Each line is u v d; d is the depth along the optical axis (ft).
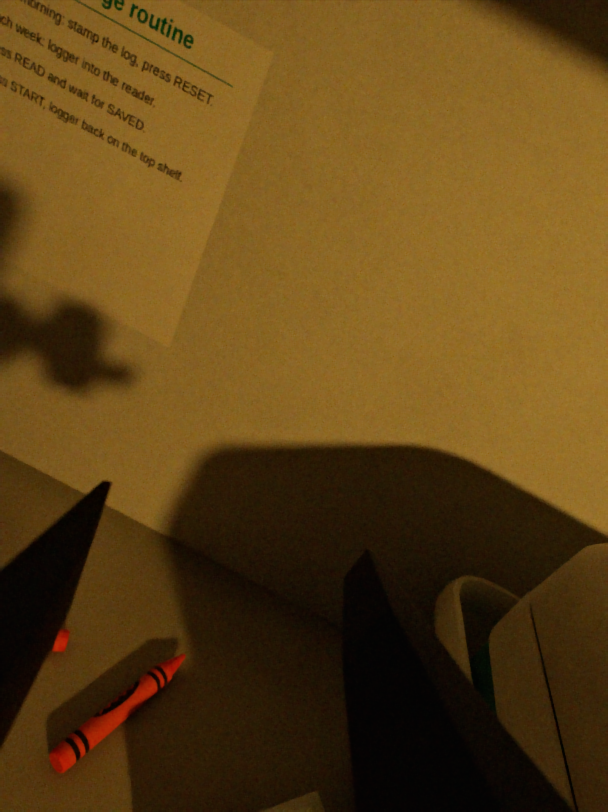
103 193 1.097
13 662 0.170
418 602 1.409
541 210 0.949
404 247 1.025
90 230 1.139
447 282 1.037
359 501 1.307
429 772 0.236
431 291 1.051
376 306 1.087
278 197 1.034
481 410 1.138
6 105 1.060
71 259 1.180
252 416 1.265
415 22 0.869
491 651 0.887
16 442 1.461
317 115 0.958
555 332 1.036
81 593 1.230
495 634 0.907
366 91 0.925
